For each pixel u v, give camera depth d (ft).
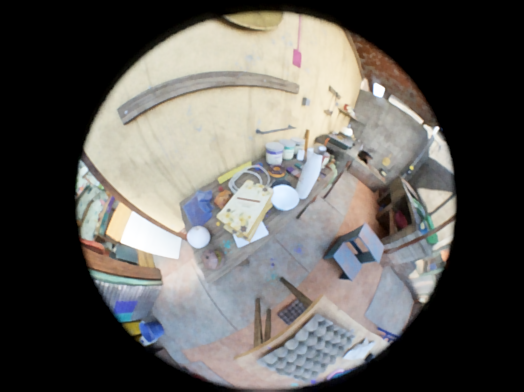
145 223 1.635
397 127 1.983
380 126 3.120
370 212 4.261
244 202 0.969
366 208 4.442
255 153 2.062
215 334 1.217
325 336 0.342
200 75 0.428
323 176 1.887
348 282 2.339
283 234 3.673
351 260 2.274
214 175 1.724
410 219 1.820
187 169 1.257
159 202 1.132
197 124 0.931
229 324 1.591
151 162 0.747
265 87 1.038
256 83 0.880
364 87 3.257
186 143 1.000
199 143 1.143
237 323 1.656
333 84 1.534
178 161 1.068
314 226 3.859
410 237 1.066
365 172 5.325
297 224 3.923
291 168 1.904
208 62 0.344
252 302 2.192
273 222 1.273
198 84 0.509
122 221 0.932
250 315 1.892
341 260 2.331
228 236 1.140
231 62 0.475
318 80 1.268
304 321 0.572
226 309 1.944
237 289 2.435
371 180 5.145
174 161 1.019
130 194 0.636
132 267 1.014
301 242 3.474
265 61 0.618
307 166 1.068
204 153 1.308
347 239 2.647
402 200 2.167
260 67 0.692
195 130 0.970
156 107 0.394
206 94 0.698
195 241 0.866
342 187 5.370
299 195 1.448
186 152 1.083
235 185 1.654
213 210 1.353
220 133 1.263
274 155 1.767
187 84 0.430
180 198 1.443
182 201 1.427
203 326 1.331
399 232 1.664
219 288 2.381
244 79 0.751
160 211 1.216
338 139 2.797
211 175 1.676
